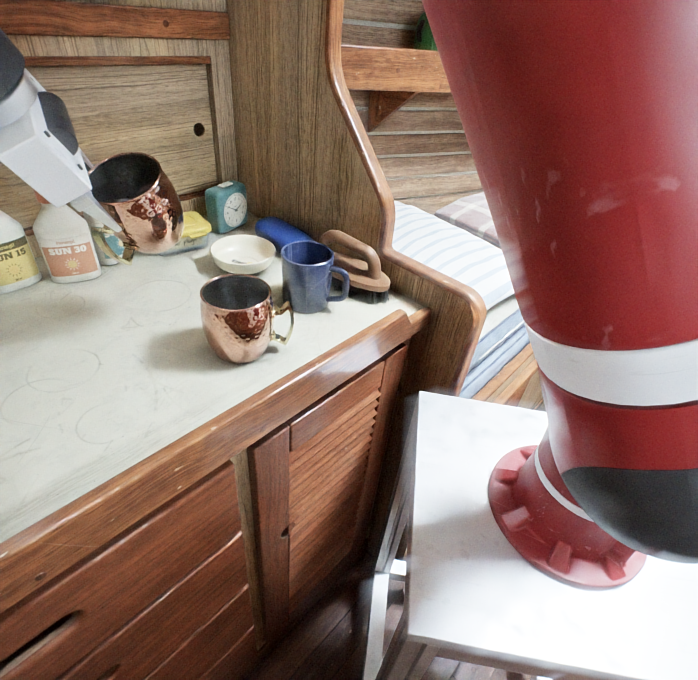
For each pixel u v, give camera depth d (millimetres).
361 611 1156
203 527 556
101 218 469
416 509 587
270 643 1026
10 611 397
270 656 1057
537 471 554
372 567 1248
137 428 491
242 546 662
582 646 479
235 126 887
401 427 930
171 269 755
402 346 760
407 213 1007
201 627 699
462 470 644
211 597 666
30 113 386
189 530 536
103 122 728
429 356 790
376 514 1155
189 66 786
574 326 183
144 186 566
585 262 162
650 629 500
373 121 1152
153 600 564
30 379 530
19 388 517
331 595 1178
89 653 514
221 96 839
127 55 695
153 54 721
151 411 512
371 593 1090
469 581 520
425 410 730
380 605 1044
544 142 146
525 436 709
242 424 490
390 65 922
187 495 505
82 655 496
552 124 142
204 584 630
